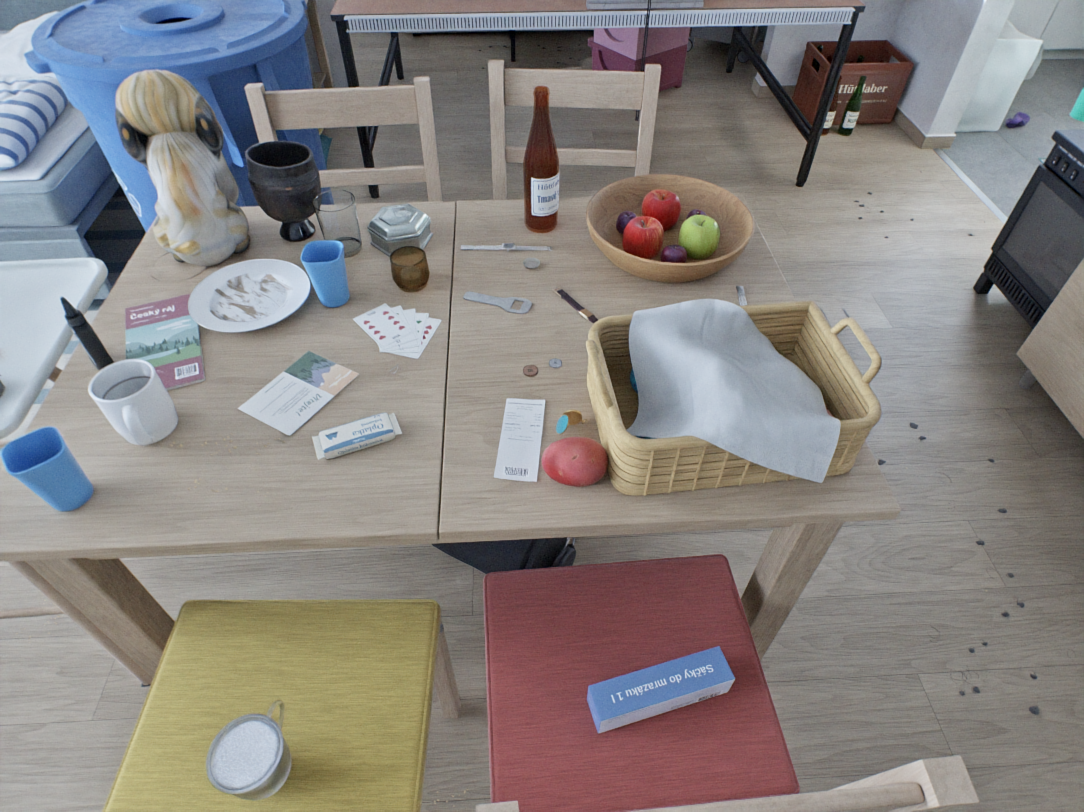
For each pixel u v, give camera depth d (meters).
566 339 1.099
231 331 1.079
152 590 1.608
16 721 1.405
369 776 0.914
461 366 1.055
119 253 2.548
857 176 2.965
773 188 2.893
